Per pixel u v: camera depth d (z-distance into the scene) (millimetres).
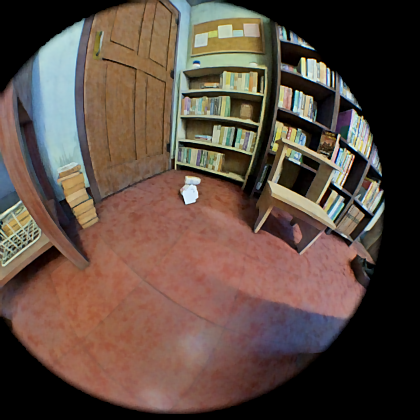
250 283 286
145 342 146
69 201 337
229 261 369
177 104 863
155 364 97
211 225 535
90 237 407
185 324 197
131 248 398
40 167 243
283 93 295
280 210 691
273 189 377
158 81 561
